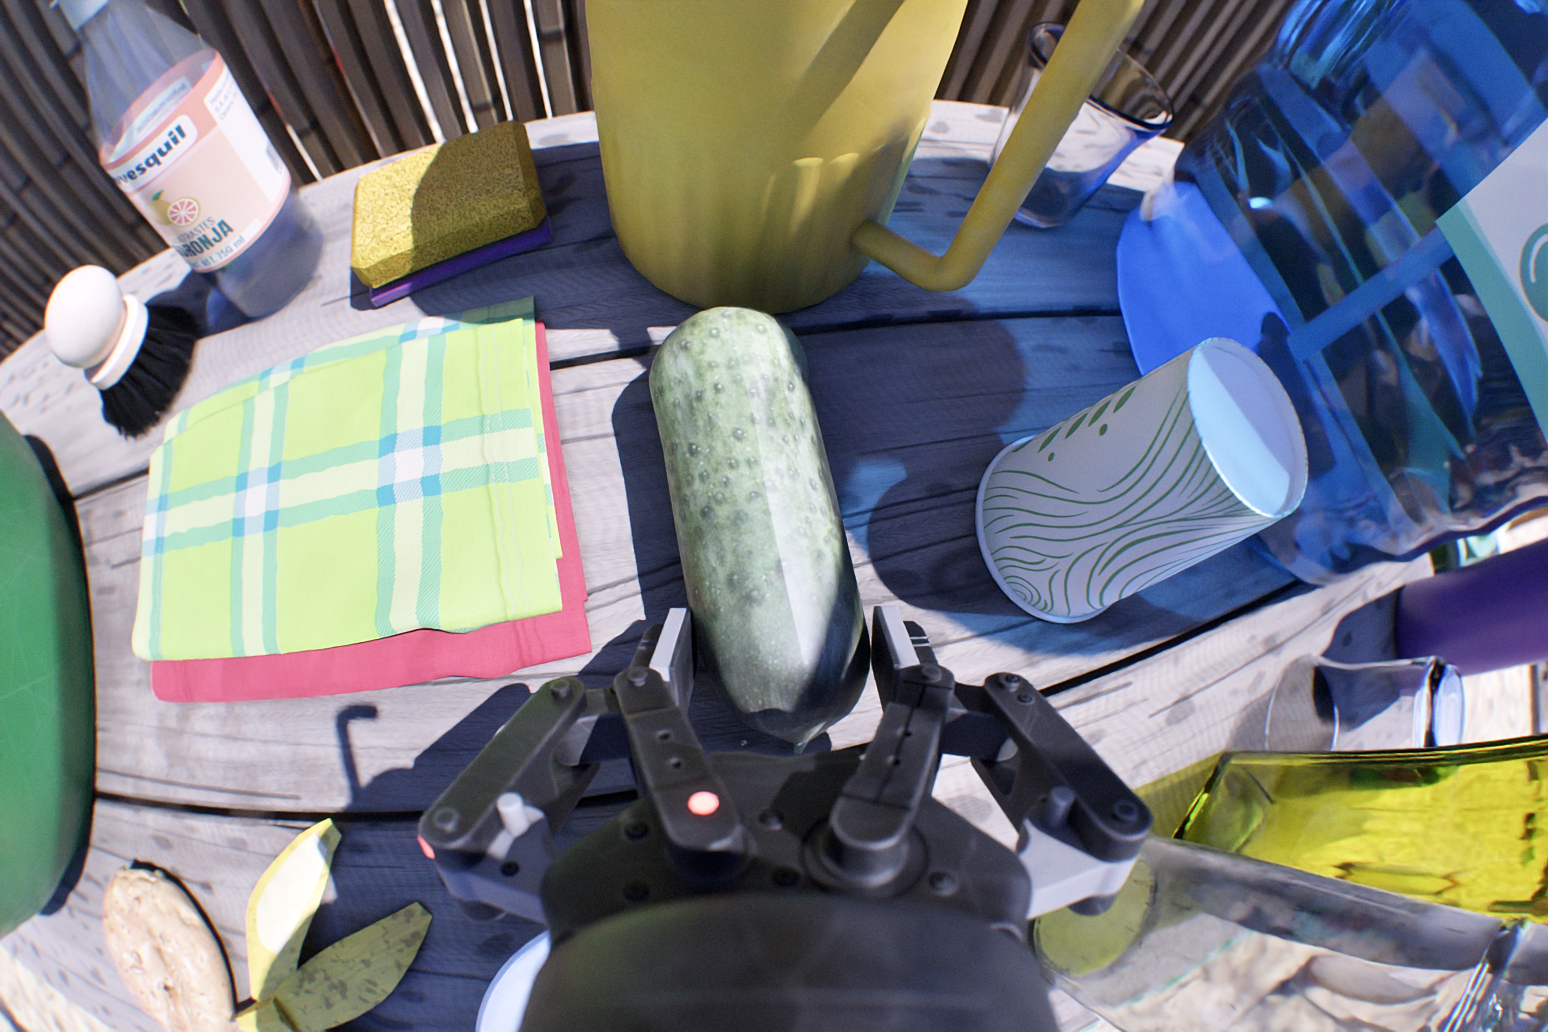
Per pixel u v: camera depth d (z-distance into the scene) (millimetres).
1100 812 89
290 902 140
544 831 98
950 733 134
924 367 245
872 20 116
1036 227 281
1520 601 140
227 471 181
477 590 182
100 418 187
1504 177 56
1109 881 85
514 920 164
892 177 186
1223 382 135
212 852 145
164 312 187
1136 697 213
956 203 278
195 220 145
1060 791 96
